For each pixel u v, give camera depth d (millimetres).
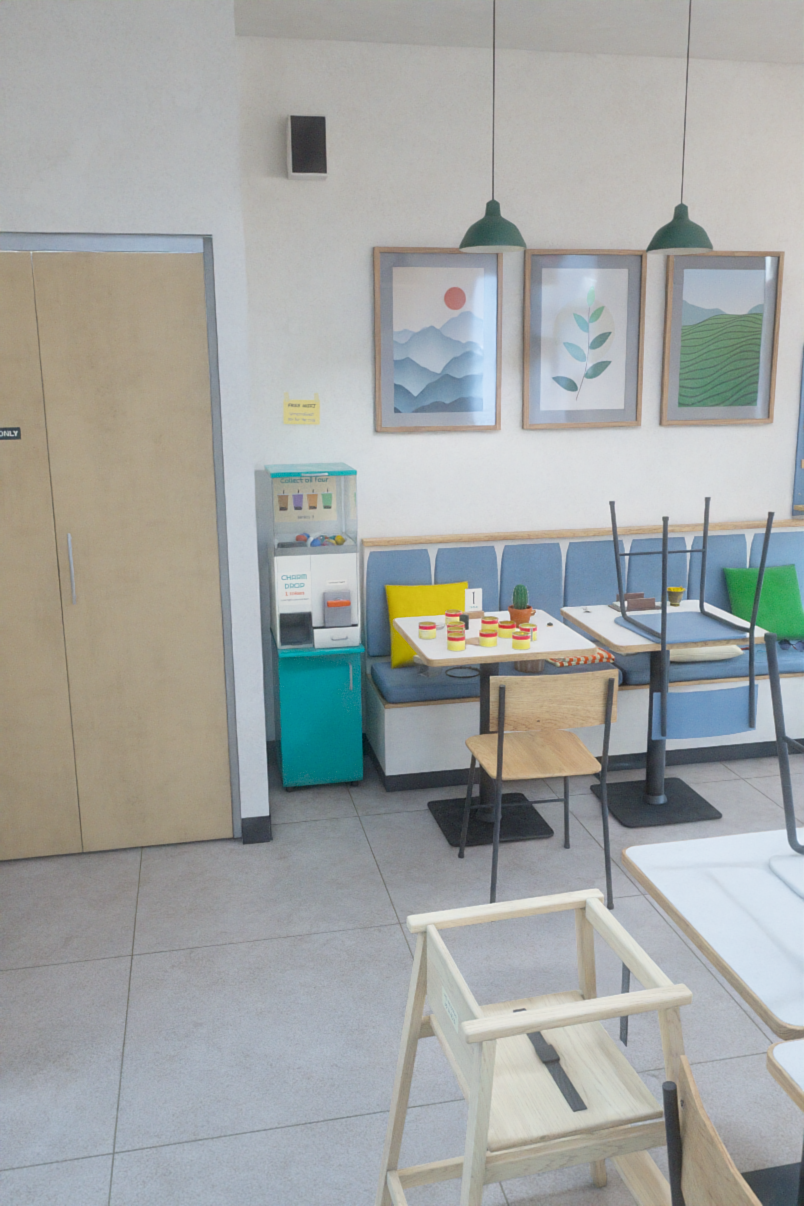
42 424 3373
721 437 4669
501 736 3115
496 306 4323
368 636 4443
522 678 3084
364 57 4028
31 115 3147
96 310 3333
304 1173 2231
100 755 3645
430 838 3809
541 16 3748
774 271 4537
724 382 4602
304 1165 2253
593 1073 1767
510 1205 2139
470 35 3953
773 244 4526
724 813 3991
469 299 4296
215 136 3264
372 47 4026
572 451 4541
